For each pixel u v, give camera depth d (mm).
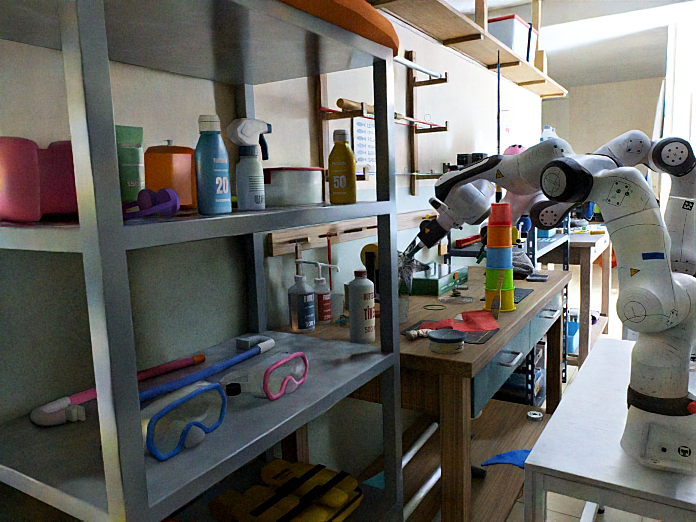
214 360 1274
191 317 1338
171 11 821
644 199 1135
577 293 6055
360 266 2049
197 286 1351
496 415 2493
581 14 4477
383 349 1297
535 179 1349
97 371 651
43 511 1037
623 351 1866
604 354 1842
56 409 989
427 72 2168
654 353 1138
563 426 1321
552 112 10681
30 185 824
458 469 1330
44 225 721
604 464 1141
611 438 1252
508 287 1719
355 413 2059
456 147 2881
